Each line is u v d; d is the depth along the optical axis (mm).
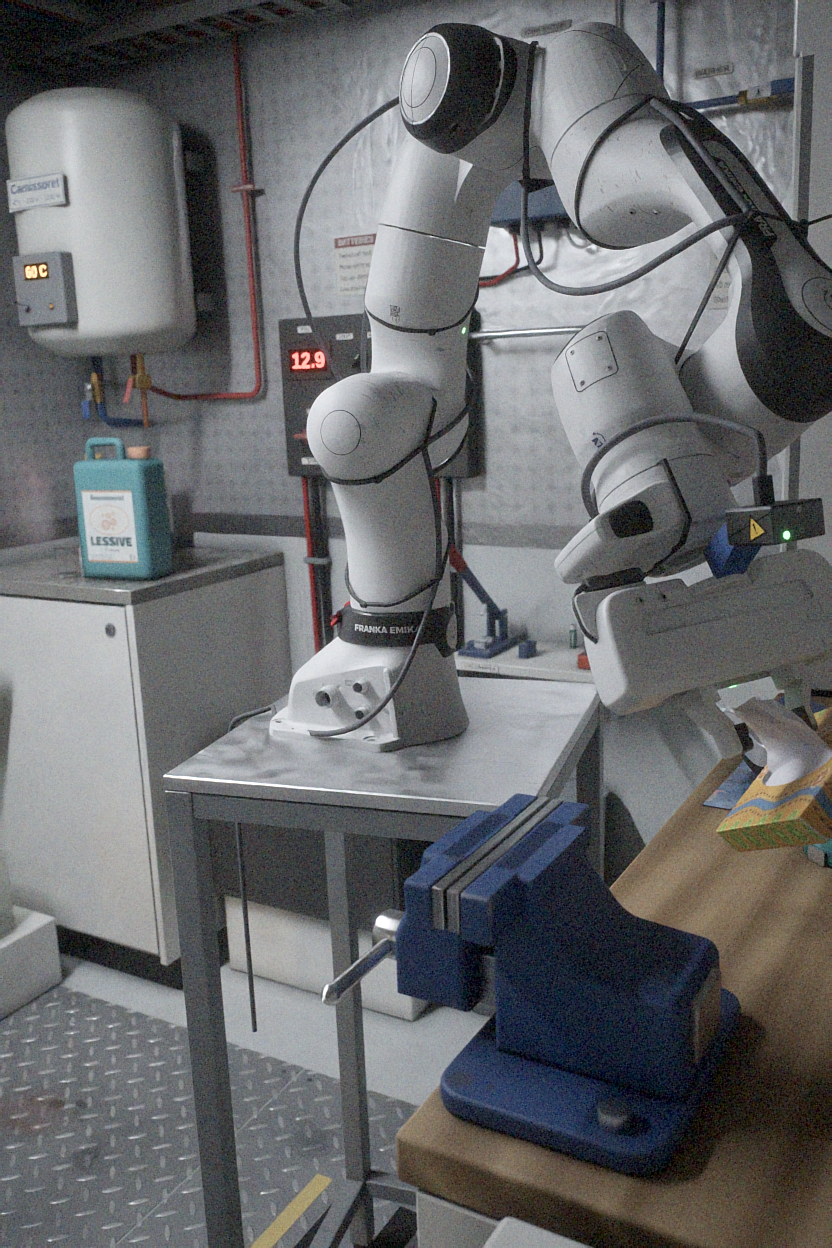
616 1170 548
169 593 2264
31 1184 1843
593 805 1387
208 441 2632
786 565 753
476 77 923
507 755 1135
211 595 2377
